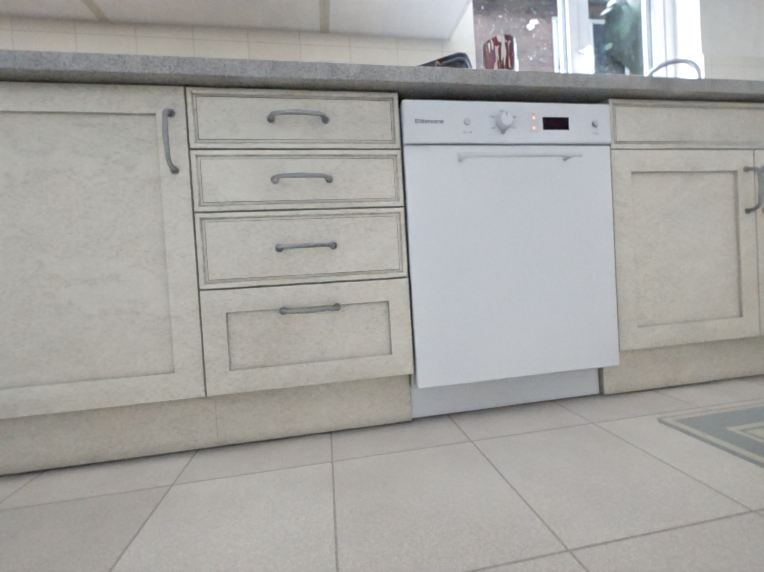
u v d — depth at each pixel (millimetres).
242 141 803
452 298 882
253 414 870
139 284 775
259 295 811
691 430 796
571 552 489
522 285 914
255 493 666
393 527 557
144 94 766
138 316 776
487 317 898
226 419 859
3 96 722
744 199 1039
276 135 815
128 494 687
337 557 504
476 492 631
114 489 707
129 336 773
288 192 820
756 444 722
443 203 875
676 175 1007
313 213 829
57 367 750
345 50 1405
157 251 781
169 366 787
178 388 784
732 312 1046
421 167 865
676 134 998
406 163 859
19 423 785
